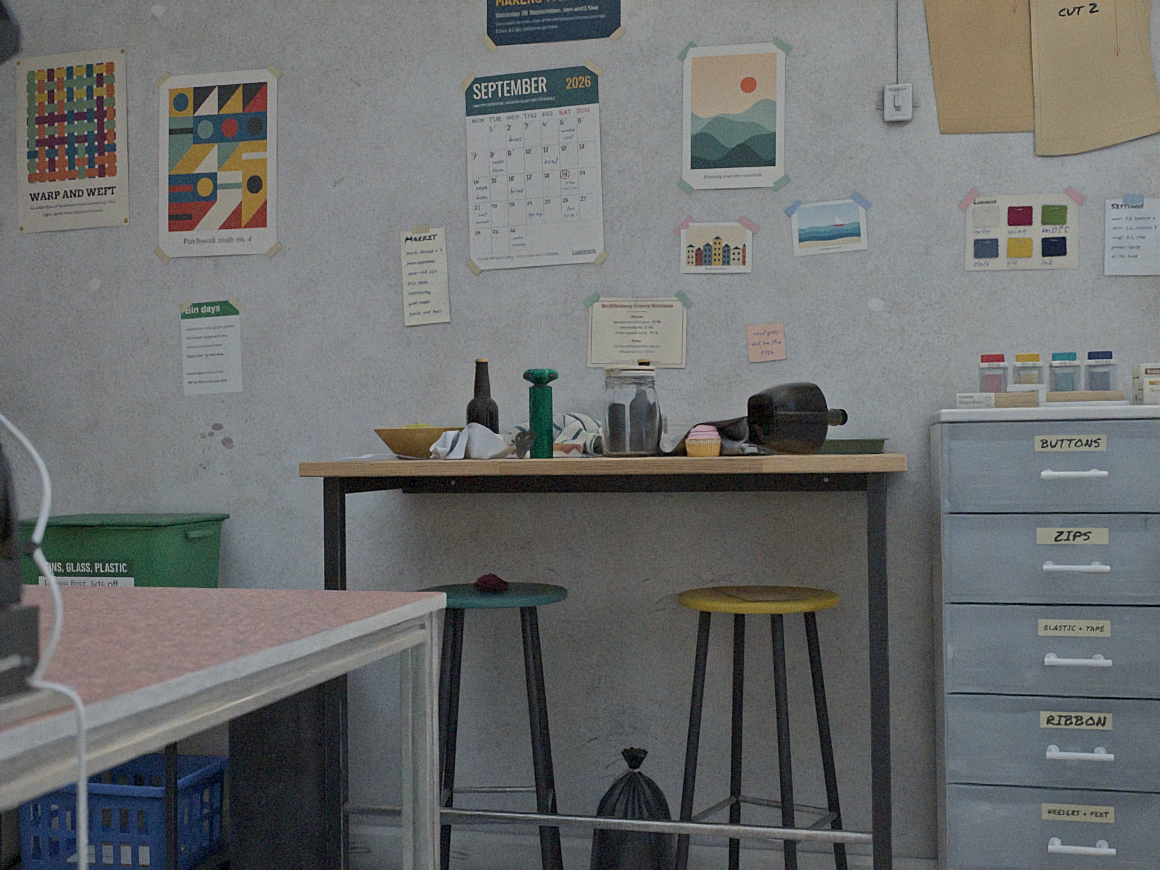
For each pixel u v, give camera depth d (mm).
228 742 2567
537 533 2653
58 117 2937
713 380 2570
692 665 2572
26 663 968
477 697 2680
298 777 2492
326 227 2776
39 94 2951
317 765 2513
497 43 2688
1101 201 2400
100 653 1254
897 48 2489
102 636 1371
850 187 2511
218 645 1296
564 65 2654
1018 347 2432
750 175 2556
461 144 2705
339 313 2766
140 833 2804
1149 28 2385
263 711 2488
